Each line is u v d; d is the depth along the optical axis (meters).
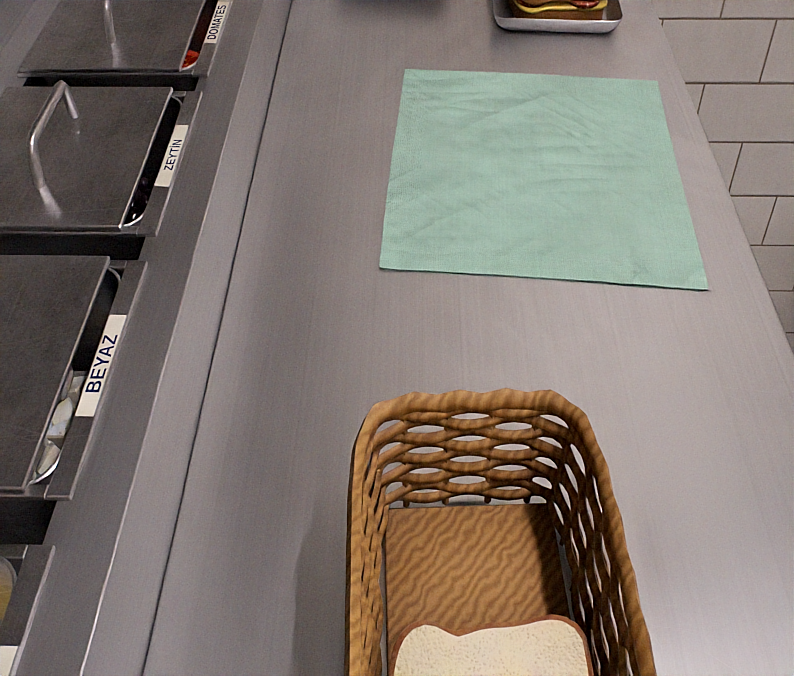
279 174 0.730
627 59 0.852
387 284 0.634
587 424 0.449
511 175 0.722
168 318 0.502
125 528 0.413
